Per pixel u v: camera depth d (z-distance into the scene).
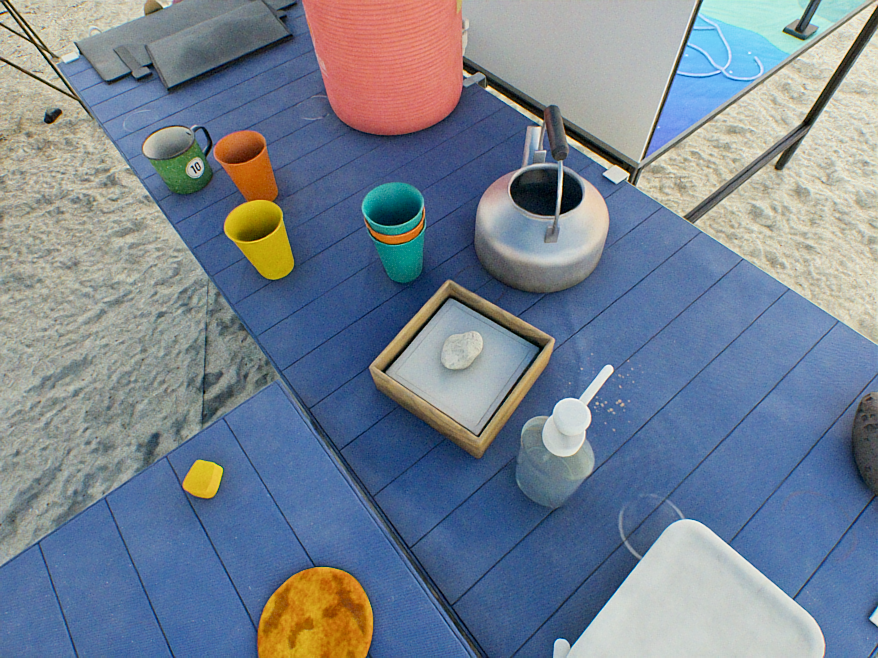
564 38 0.994
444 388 0.618
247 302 0.752
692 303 0.714
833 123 2.193
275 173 0.900
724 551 0.466
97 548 0.520
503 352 0.640
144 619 0.484
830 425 0.610
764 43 1.227
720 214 1.951
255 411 0.592
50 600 0.497
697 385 0.646
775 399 0.631
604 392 0.648
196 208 0.863
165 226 2.069
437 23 0.796
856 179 2.012
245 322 0.735
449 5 0.797
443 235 0.803
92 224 2.097
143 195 2.174
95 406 1.651
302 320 0.730
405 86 0.851
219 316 1.817
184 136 0.875
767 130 2.191
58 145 2.388
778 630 0.434
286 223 0.834
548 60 1.058
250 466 0.558
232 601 0.488
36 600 0.497
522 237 0.678
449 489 0.593
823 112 2.235
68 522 0.537
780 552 0.540
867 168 2.041
